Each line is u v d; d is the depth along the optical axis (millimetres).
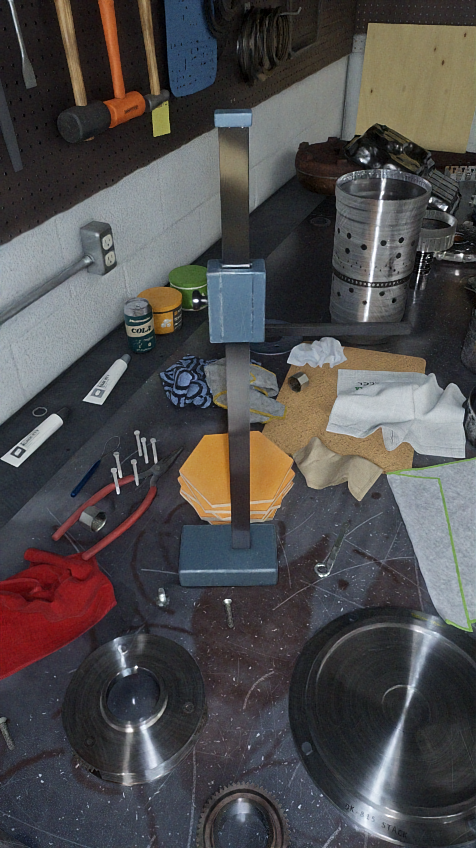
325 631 853
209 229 1850
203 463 1059
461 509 1036
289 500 1061
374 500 1058
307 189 2161
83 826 683
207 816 668
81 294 1362
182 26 1376
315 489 1081
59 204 1191
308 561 960
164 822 685
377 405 1204
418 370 1352
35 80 999
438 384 1317
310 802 698
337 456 1132
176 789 711
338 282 1412
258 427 1215
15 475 1125
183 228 1703
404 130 2634
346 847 663
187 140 1562
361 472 1089
